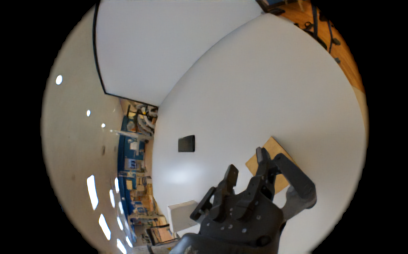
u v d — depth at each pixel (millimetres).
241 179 200
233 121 259
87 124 1282
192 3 166
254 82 221
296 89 129
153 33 308
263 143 182
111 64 400
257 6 128
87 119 1253
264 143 180
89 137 1442
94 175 1486
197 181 322
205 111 368
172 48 448
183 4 166
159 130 924
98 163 2033
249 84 233
